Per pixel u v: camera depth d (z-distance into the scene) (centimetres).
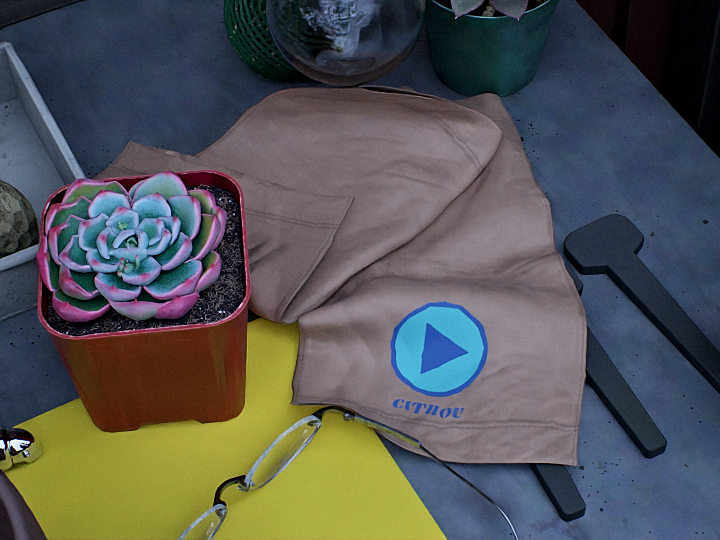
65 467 80.4
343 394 82.3
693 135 93.9
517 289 84.4
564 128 94.6
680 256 88.1
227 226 78.8
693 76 137.2
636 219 89.9
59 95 97.7
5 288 85.0
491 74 94.3
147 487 79.5
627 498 78.5
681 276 87.2
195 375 77.6
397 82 97.5
